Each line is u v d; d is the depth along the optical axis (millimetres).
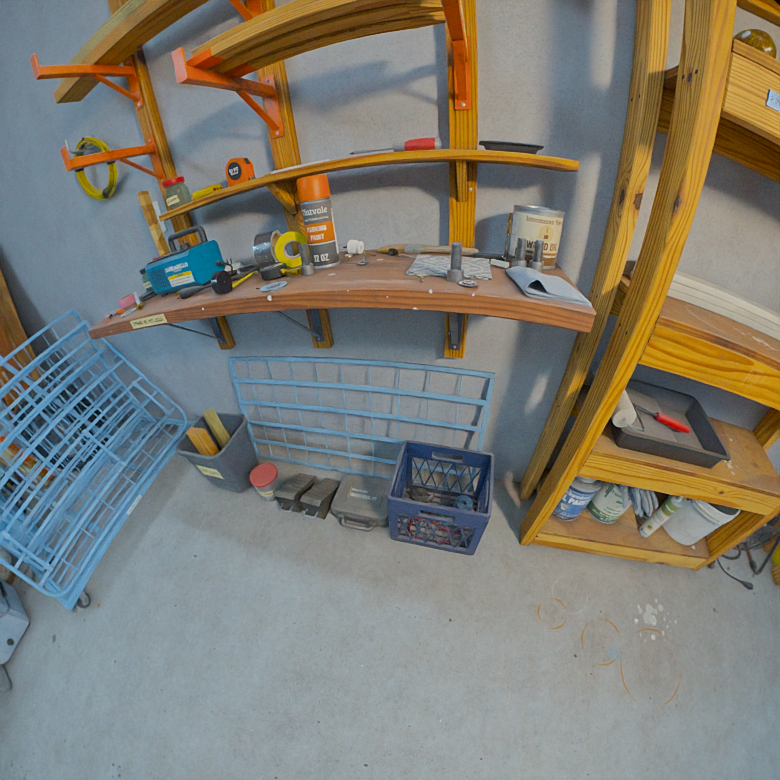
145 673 851
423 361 965
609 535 922
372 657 888
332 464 1429
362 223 670
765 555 804
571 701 709
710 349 367
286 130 474
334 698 812
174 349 1221
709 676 615
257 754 698
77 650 883
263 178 504
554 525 981
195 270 629
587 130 342
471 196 524
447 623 935
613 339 502
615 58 198
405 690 813
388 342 947
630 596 878
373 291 460
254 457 1374
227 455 1173
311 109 447
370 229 678
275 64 341
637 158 304
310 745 719
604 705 675
